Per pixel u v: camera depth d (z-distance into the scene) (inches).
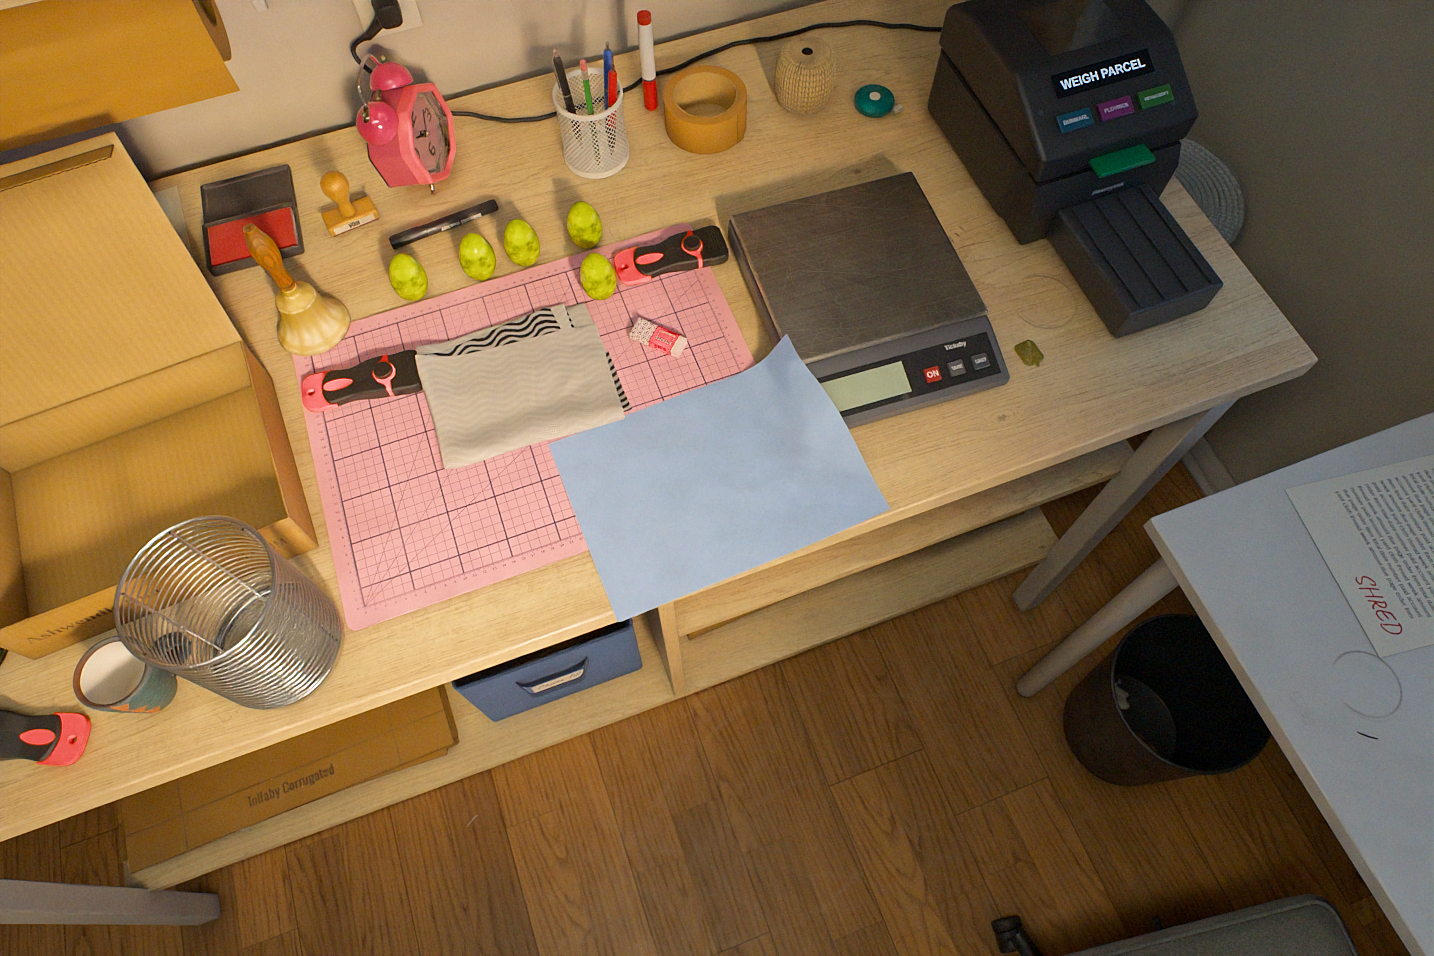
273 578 29.16
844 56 48.46
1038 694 69.11
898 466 37.90
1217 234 43.04
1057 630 71.25
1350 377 59.91
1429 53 48.73
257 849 56.71
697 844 64.79
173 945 62.28
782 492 37.33
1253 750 56.23
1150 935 46.23
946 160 45.19
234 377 38.97
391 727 56.91
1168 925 62.19
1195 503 43.93
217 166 45.56
